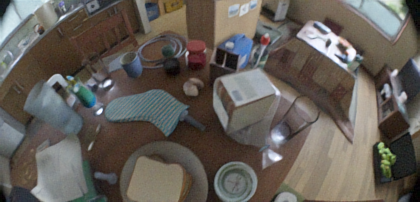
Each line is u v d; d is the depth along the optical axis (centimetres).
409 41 58.9
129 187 25.5
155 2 206.4
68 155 32.2
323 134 107.1
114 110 40.5
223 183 30.1
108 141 35.8
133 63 42.3
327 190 80.5
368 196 66.7
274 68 146.7
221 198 27.1
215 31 109.4
